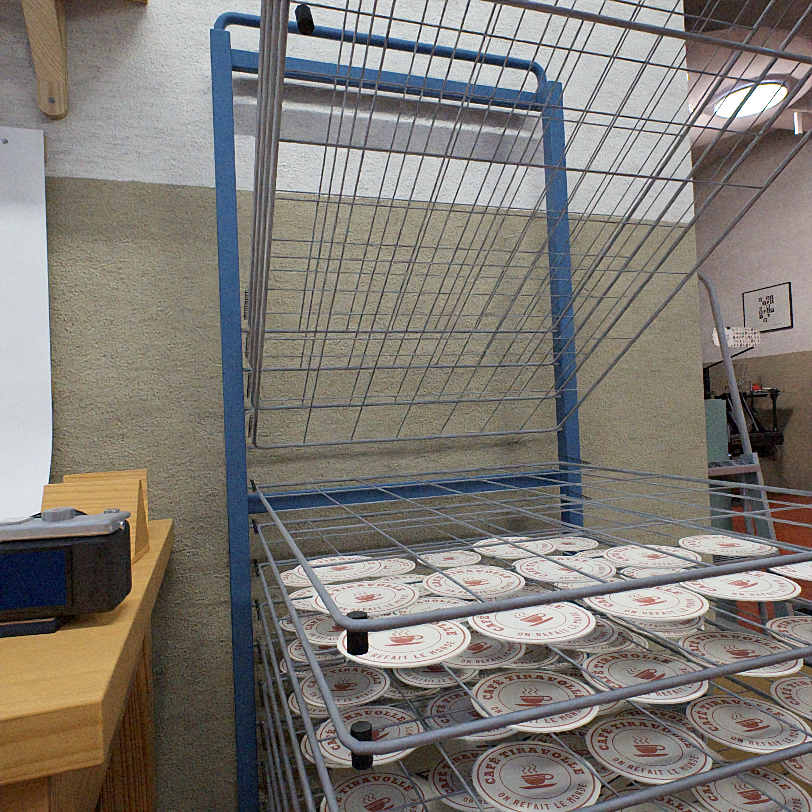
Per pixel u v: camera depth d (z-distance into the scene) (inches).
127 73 37.43
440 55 42.00
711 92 28.42
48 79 35.37
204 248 38.53
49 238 35.76
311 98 41.06
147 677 32.56
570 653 31.90
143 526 26.85
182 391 37.82
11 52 35.46
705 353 248.82
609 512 47.54
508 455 44.89
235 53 37.59
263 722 35.44
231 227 35.48
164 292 37.68
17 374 34.36
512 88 46.04
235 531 34.99
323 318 40.82
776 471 219.26
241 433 35.27
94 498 25.89
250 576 35.22
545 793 16.85
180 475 37.62
